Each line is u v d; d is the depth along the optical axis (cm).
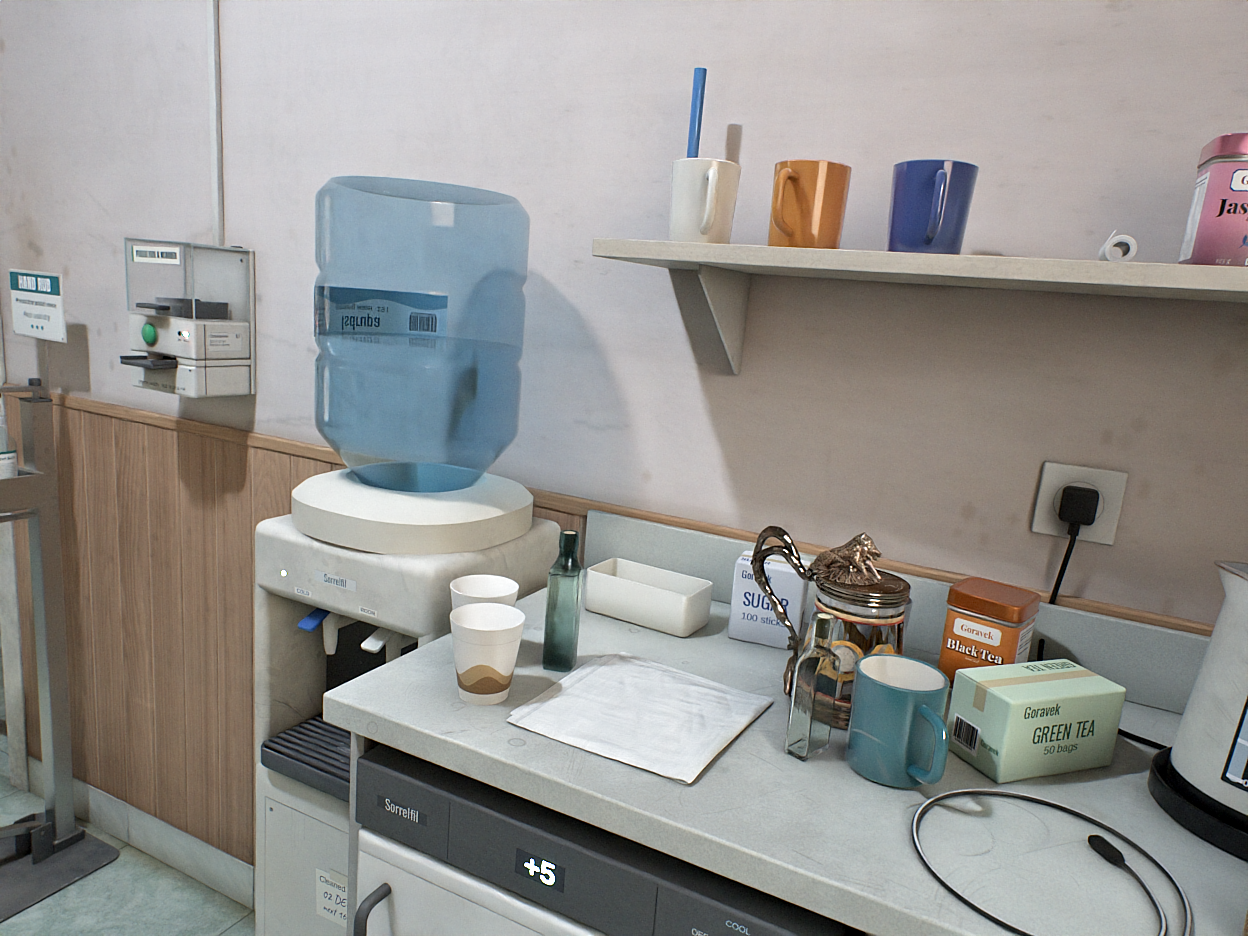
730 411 116.5
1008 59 95.6
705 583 109.6
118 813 196.9
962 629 94.0
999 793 75.1
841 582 85.5
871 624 83.6
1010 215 97.8
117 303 171.6
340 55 137.3
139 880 185.9
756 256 90.3
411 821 81.7
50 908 176.4
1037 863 66.3
